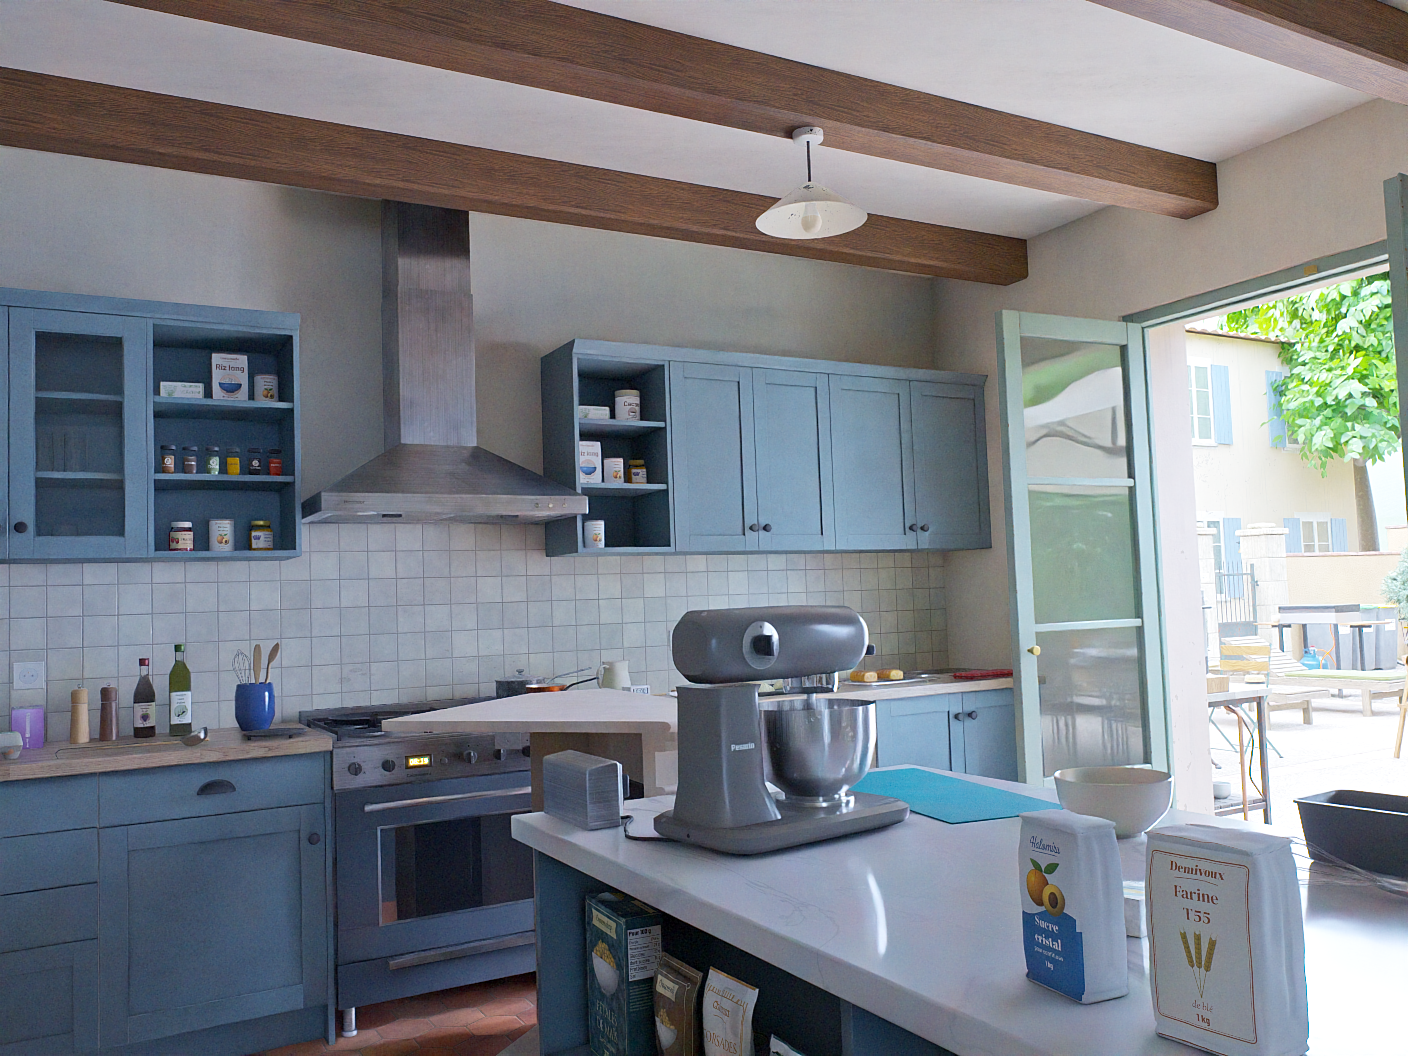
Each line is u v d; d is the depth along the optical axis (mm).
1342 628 14931
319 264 4063
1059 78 3381
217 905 3240
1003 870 1486
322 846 3383
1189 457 4650
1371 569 16359
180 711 3579
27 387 3305
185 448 3584
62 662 3587
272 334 3671
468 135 3637
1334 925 1200
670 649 4637
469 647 4236
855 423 4790
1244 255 4011
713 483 4429
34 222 3633
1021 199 4418
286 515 3808
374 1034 3432
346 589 4031
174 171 3843
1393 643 15504
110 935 3098
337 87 3273
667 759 2601
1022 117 3638
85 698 3485
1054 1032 938
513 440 4378
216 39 2977
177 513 3767
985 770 4687
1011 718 4776
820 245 4385
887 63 3247
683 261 4805
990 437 5123
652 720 2576
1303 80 3454
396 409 3966
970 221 4659
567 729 2630
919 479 4931
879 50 3167
